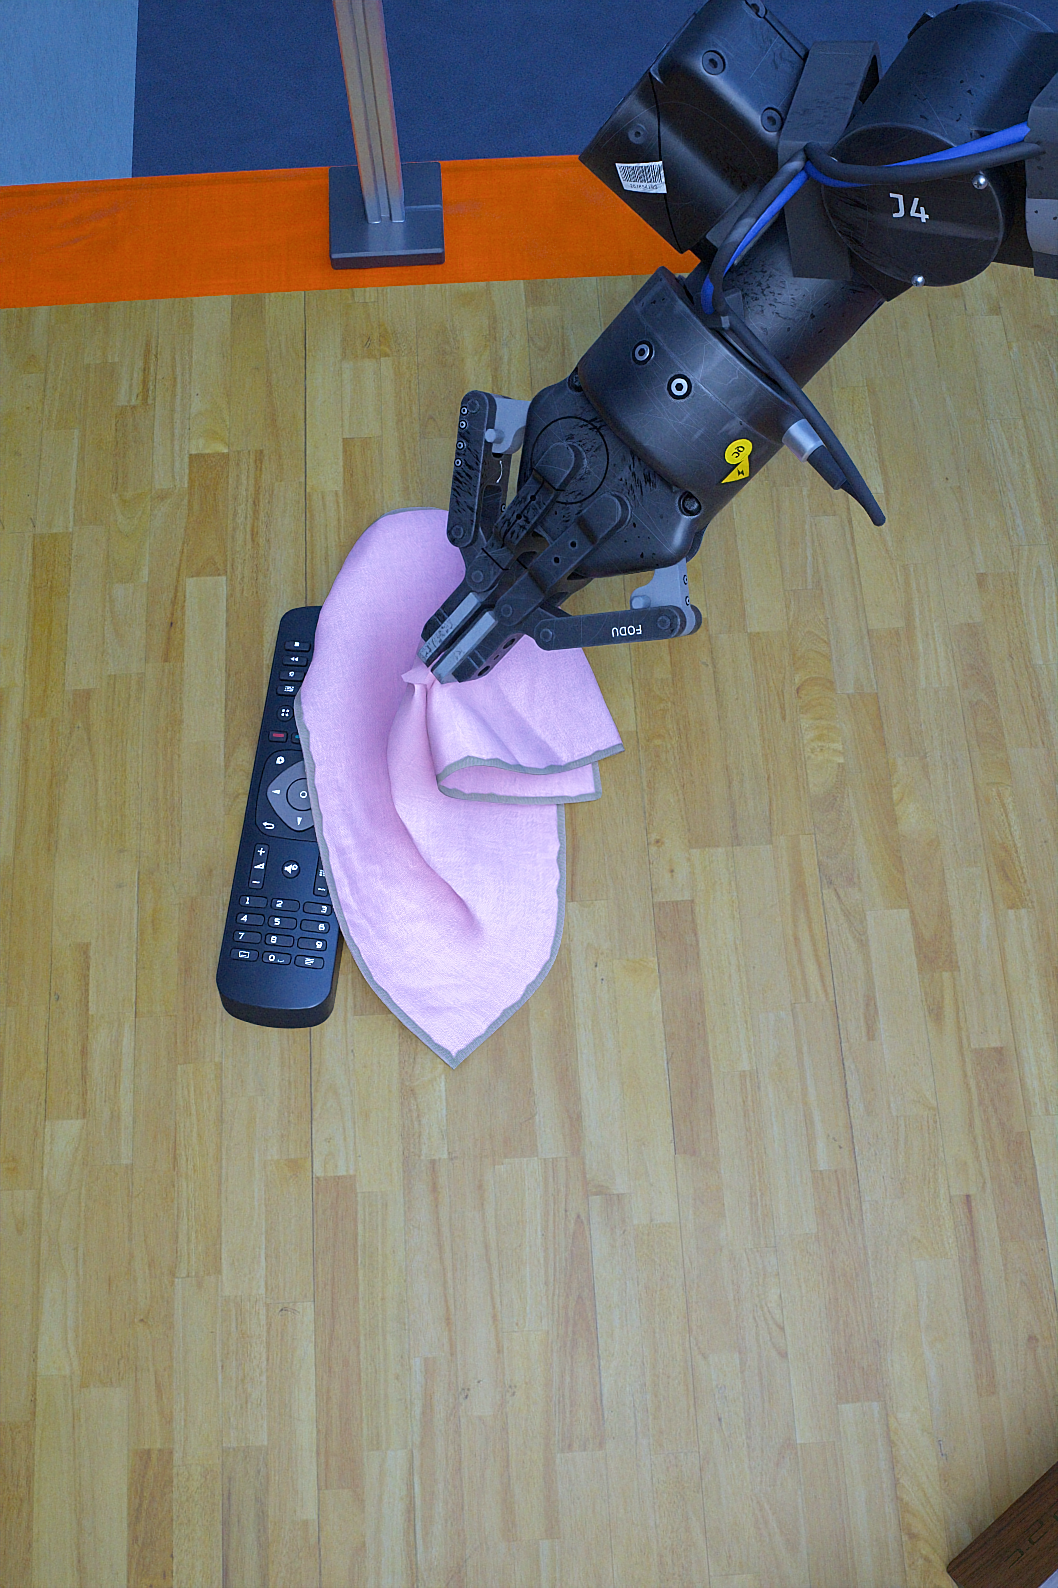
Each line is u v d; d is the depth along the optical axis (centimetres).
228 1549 51.6
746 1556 51.6
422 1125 56.5
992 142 33.2
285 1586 51.2
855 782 61.1
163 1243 55.1
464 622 52.1
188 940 58.9
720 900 59.4
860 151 36.1
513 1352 53.9
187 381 67.4
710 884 59.7
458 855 57.8
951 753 61.5
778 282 42.9
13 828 60.4
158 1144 56.3
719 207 41.8
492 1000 57.9
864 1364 53.7
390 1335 54.0
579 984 58.3
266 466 65.9
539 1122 56.6
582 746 58.9
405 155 159.8
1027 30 35.4
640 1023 57.8
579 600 63.8
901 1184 55.8
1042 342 68.2
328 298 68.9
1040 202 34.5
